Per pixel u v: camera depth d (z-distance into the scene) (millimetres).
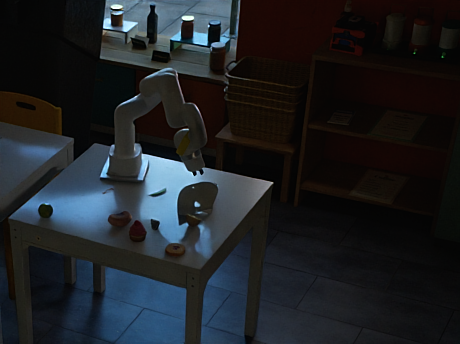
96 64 5448
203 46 5843
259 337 4591
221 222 3946
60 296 4899
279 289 4879
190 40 5900
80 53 5232
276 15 5360
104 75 5976
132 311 4781
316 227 5304
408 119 5190
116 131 4172
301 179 5391
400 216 5354
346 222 5330
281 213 5427
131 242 3857
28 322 4318
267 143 5411
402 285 4868
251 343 4559
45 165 4395
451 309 4707
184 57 5891
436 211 5109
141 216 4004
